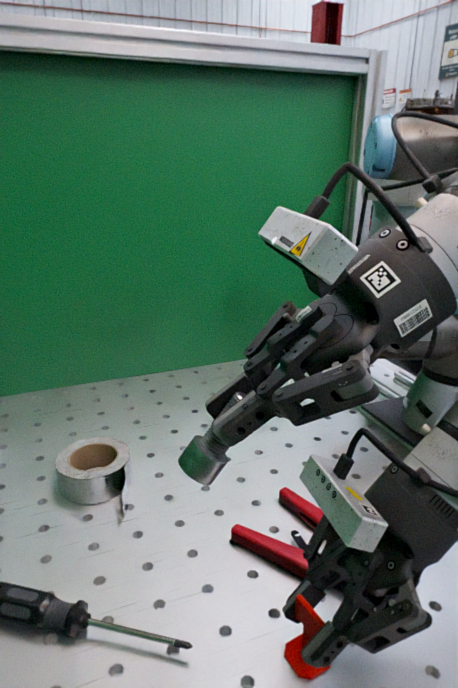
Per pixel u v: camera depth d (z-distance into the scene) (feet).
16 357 2.851
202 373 3.219
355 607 1.257
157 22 21.907
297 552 1.695
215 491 2.099
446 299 0.986
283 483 2.153
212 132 2.834
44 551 1.777
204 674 1.363
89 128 2.590
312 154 3.111
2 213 2.573
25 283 2.732
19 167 2.531
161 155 2.772
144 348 3.131
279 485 2.140
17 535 1.851
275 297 3.366
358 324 1.002
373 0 23.482
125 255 2.887
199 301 3.164
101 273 2.870
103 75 2.532
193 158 2.844
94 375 3.067
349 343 0.975
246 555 1.766
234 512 1.977
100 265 2.852
